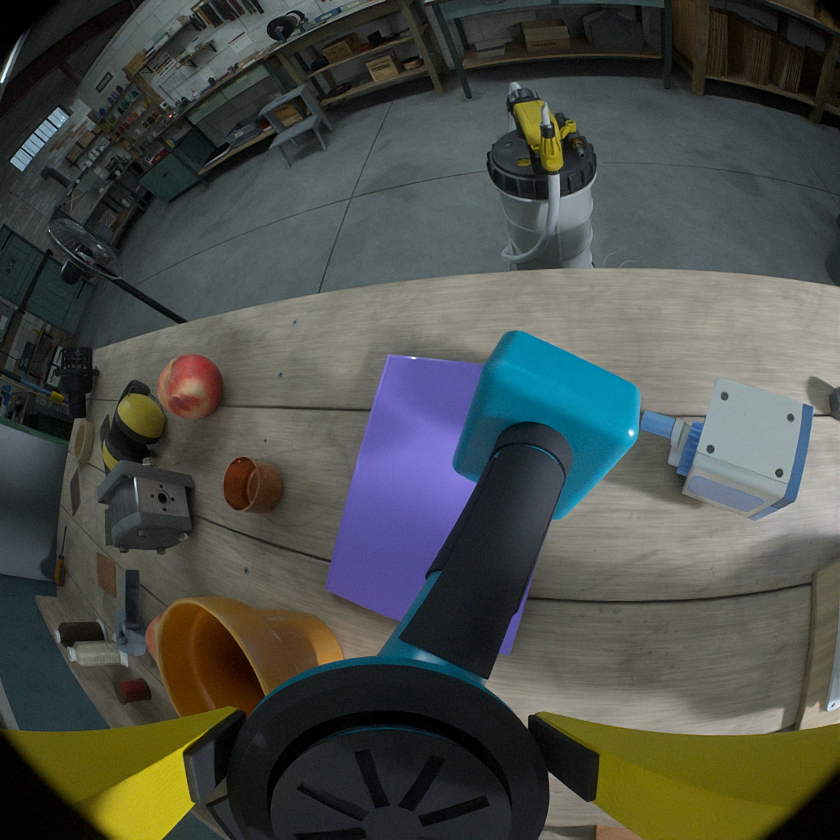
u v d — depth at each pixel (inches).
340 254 67.65
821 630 5.25
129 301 108.16
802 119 42.35
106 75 60.94
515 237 38.17
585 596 9.22
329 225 72.61
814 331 8.65
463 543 4.93
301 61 80.90
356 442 13.34
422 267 59.44
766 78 39.93
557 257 37.31
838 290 8.43
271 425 15.01
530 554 4.89
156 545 13.44
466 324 13.48
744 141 46.89
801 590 6.46
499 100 72.41
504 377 6.02
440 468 11.55
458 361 12.59
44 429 46.94
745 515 7.41
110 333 107.30
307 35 60.11
